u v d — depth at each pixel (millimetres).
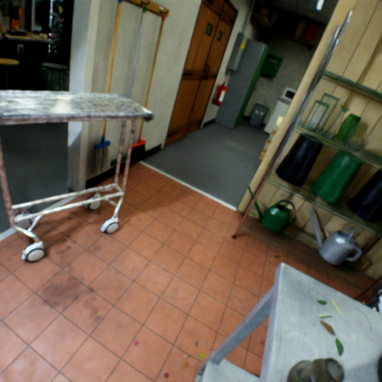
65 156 2351
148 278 1469
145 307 1305
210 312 1390
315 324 527
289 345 467
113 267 1461
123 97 1489
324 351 473
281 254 2030
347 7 1373
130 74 1825
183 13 2061
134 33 1631
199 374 1077
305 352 462
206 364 984
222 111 4961
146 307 1307
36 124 2756
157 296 1383
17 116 852
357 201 1626
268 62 5378
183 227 1968
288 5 4327
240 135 4842
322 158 1865
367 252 2013
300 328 509
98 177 2090
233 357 1199
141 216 1933
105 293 1305
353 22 1396
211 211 2275
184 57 2506
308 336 496
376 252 1976
